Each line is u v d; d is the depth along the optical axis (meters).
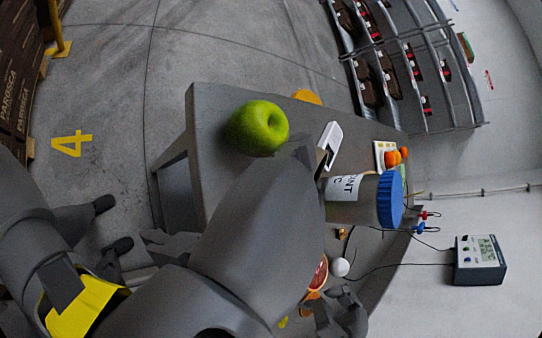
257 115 0.205
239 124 0.205
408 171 1.070
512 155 1.138
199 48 1.124
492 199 0.829
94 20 0.601
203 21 1.142
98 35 0.647
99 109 0.712
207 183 0.227
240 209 0.077
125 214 0.782
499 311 0.140
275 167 0.097
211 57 1.185
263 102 0.217
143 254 0.810
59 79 0.518
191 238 0.105
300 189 0.094
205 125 0.231
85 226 0.304
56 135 0.538
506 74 0.991
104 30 0.668
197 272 0.063
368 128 0.592
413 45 2.078
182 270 0.056
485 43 1.120
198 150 0.223
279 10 1.756
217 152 0.239
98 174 0.704
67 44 0.504
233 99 0.261
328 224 0.384
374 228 0.554
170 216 0.716
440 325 0.257
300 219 0.088
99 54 0.676
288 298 0.074
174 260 0.091
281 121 0.226
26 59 0.212
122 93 0.799
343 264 0.348
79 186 0.625
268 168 0.098
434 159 2.161
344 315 0.251
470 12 1.100
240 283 0.058
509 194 0.728
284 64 1.682
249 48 1.418
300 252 0.087
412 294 0.442
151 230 0.128
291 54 1.774
